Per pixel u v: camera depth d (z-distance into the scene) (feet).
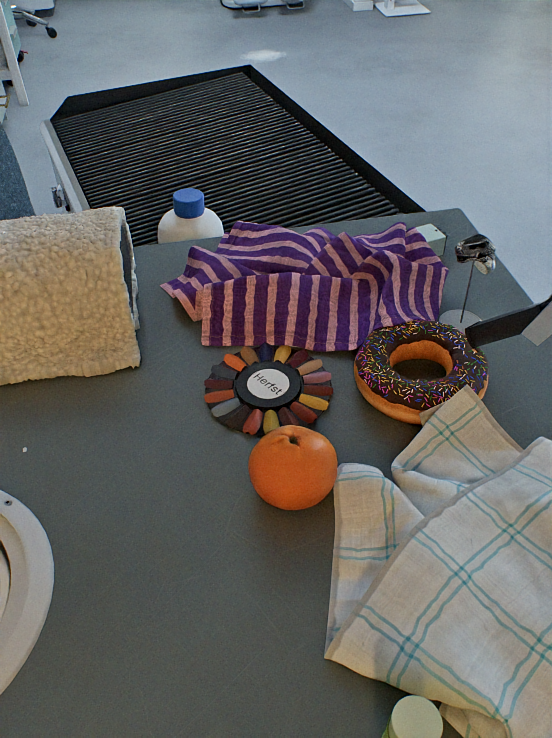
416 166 8.289
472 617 1.211
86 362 1.799
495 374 1.781
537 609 1.227
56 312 1.769
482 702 1.083
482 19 12.576
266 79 6.958
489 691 1.099
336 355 1.852
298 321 1.861
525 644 1.183
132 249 2.164
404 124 9.207
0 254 1.762
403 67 10.821
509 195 7.707
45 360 1.815
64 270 1.763
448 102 9.731
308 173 5.587
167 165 5.871
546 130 8.958
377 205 5.098
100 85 10.558
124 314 1.811
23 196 3.254
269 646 1.257
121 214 1.973
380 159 8.451
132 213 5.340
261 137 6.083
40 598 1.326
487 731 1.082
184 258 2.222
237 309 1.895
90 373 1.807
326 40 11.900
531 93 9.903
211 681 1.213
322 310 1.908
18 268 1.751
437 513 1.359
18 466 1.590
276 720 1.162
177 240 2.700
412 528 1.321
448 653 1.146
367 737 1.138
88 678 1.222
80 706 1.186
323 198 5.237
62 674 1.228
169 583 1.357
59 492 1.531
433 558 1.273
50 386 1.788
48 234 1.819
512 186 7.861
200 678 1.217
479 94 9.922
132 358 1.819
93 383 1.793
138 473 1.566
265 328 1.880
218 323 1.898
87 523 1.468
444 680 1.118
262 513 1.476
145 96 7.018
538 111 9.420
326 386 1.735
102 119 6.710
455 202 7.620
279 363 1.804
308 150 5.852
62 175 5.945
